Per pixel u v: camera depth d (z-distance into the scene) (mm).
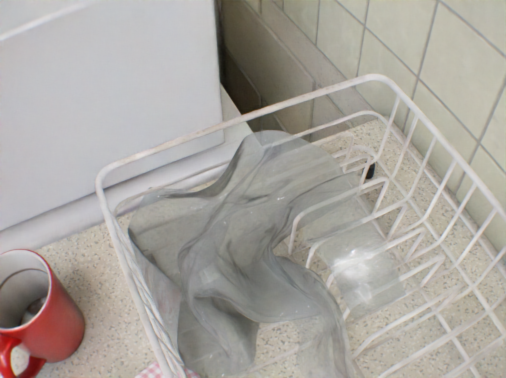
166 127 564
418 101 542
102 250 499
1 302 404
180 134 583
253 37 958
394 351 434
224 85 1288
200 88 542
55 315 376
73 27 408
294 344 441
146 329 322
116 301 465
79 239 507
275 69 917
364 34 591
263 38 911
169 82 515
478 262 487
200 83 536
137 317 456
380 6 534
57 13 390
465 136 485
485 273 419
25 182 518
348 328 449
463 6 409
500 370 414
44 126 476
